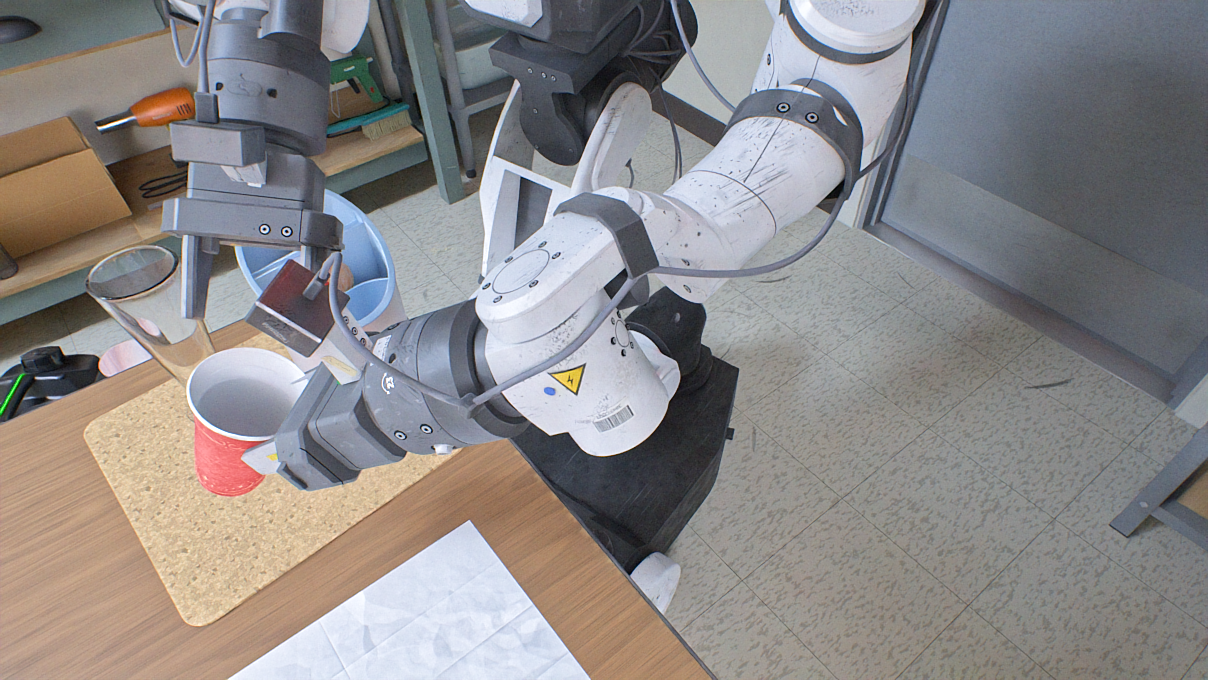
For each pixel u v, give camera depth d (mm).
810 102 424
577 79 835
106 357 1510
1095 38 1556
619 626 606
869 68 430
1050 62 1646
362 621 615
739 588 1444
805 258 2131
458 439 431
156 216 1981
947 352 1862
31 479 724
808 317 1962
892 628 1383
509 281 383
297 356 708
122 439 750
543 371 388
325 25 552
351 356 449
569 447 1481
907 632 1378
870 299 2004
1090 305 1833
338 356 445
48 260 1861
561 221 406
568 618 612
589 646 596
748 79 2293
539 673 582
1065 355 1845
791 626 1390
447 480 709
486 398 393
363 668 589
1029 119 1740
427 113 2130
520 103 972
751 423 1723
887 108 446
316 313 431
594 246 370
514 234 1041
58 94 2032
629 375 405
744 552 1497
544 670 584
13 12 1426
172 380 804
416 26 1950
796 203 430
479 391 410
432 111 2123
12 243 1847
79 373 1532
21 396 1464
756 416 1737
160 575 646
